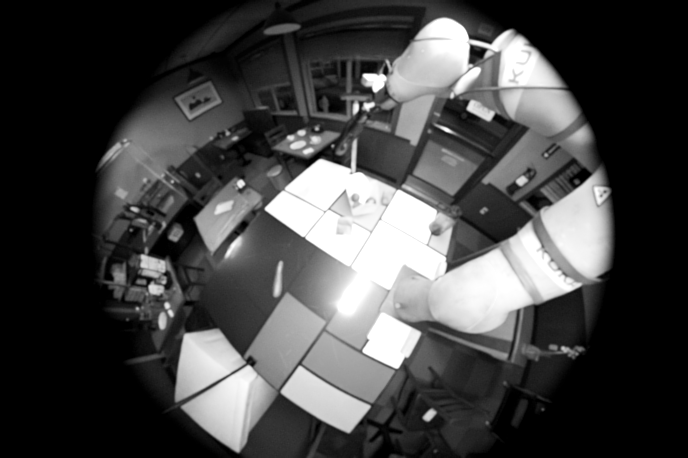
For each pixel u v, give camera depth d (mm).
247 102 1871
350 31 568
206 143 1747
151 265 569
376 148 1783
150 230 949
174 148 1222
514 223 1232
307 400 390
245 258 702
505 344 378
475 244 1696
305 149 1396
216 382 231
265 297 613
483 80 85
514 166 822
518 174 839
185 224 1538
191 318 785
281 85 1390
